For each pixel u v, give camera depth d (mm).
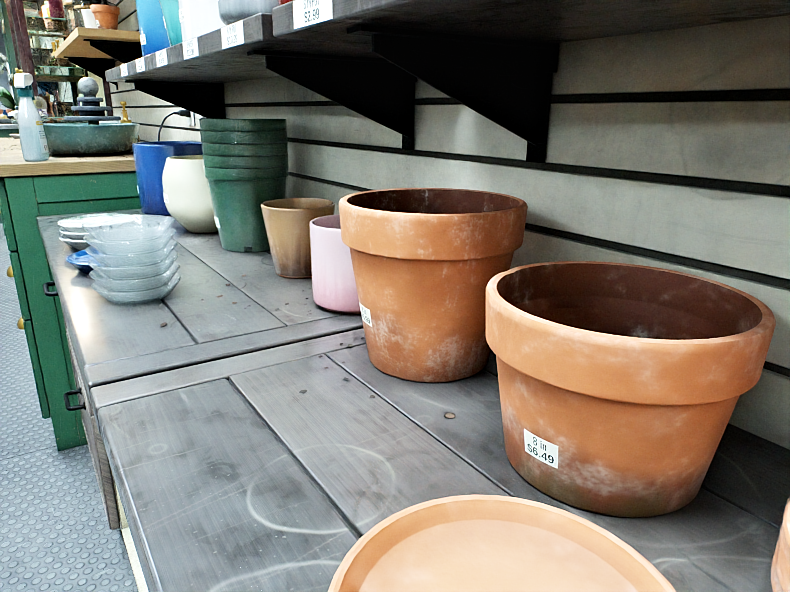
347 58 793
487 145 756
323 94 800
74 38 2143
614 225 613
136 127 1848
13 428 1917
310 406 564
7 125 4645
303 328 767
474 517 295
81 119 1762
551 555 274
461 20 481
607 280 528
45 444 1826
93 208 1666
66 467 1710
